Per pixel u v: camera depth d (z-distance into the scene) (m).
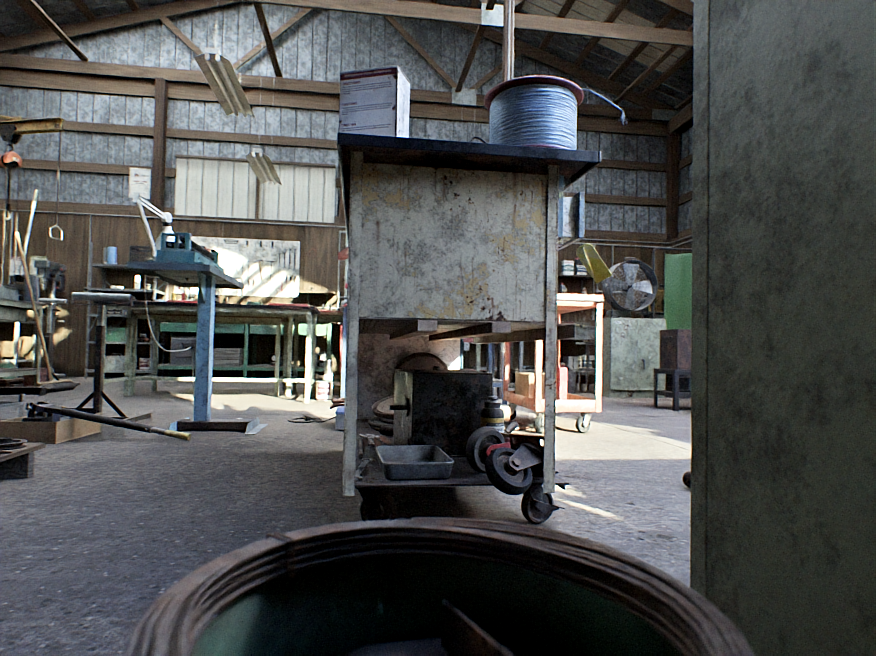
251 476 2.096
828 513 0.414
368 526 0.401
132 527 1.482
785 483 0.457
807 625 0.431
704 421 0.565
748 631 0.495
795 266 0.452
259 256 8.558
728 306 0.533
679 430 3.643
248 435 3.069
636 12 7.890
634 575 0.327
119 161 8.520
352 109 1.495
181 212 8.624
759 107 0.498
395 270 1.402
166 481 1.992
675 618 0.290
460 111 9.239
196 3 8.620
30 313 8.112
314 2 6.637
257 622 0.350
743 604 0.502
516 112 1.407
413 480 1.436
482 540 0.403
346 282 5.632
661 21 7.845
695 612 0.278
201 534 1.438
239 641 0.333
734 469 0.519
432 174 1.422
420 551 0.406
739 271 0.519
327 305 8.692
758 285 0.493
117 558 1.265
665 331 5.170
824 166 0.426
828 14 0.426
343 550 0.393
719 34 0.557
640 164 9.652
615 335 6.338
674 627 0.296
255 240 8.556
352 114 1.495
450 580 0.429
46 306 8.144
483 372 1.812
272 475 2.119
